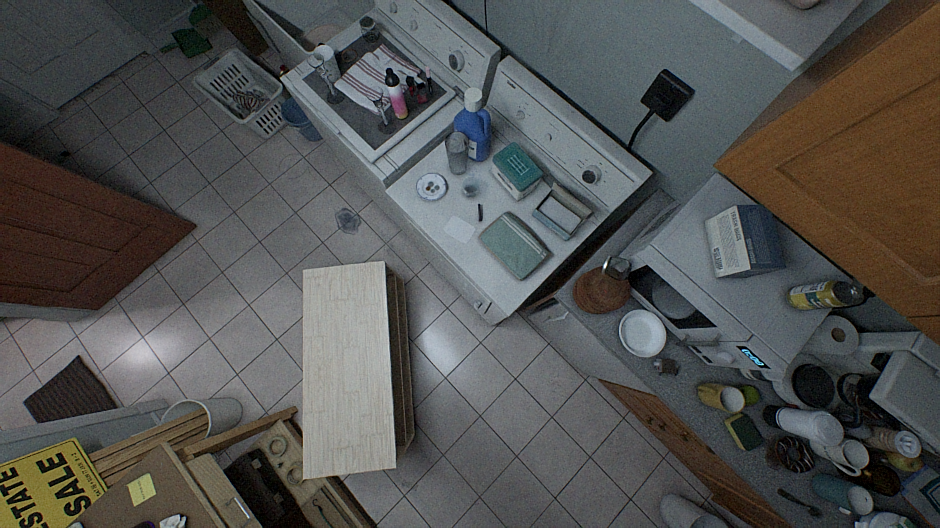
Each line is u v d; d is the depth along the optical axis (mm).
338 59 1310
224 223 2147
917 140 423
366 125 1238
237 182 2216
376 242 2115
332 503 1576
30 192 1390
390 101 1253
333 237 2123
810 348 897
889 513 906
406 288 2045
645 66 936
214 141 2290
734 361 918
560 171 1221
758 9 494
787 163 564
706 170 1024
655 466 1809
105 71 2387
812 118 488
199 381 1916
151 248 1993
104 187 1585
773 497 973
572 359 1835
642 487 1785
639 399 1439
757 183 620
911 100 406
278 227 2140
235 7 2114
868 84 420
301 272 2069
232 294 2037
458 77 1301
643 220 1180
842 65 452
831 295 729
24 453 1245
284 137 2299
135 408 1720
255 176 2226
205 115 2340
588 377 1920
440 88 1277
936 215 461
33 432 1303
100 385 1900
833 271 854
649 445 1834
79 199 1549
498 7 1183
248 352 1955
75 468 1246
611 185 1107
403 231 2133
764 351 808
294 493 1603
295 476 1621
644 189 1284
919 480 977
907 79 392
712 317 850
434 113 1280
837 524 956
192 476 1071
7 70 2055
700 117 921
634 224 1177
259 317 2005
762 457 999
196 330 1985
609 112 1146
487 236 1098
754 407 1032
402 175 1292
